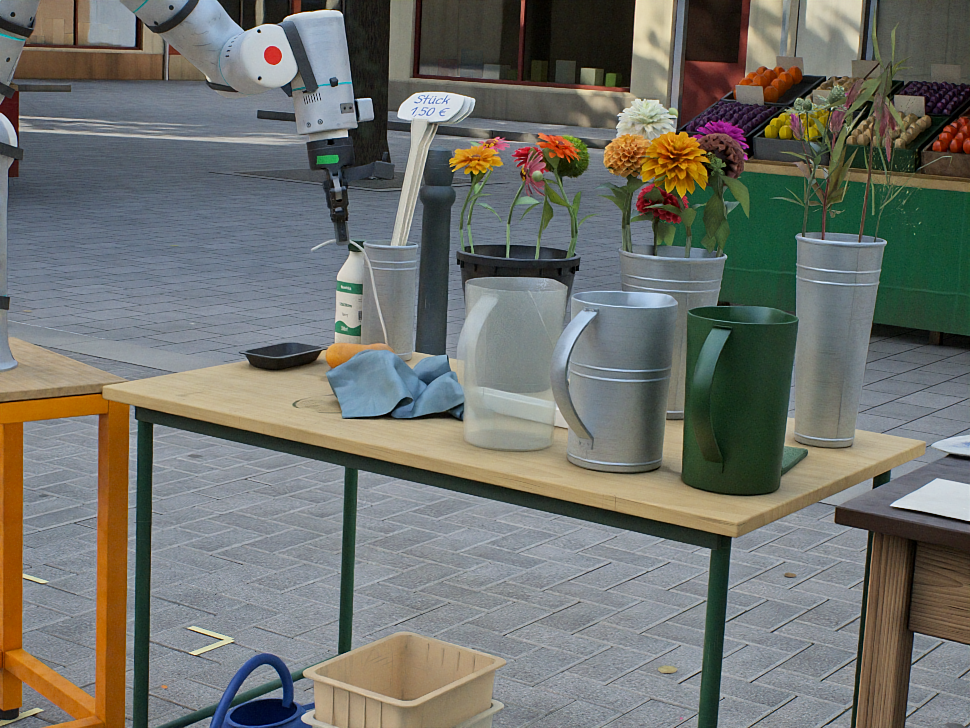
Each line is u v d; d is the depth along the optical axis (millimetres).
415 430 2545
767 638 4002
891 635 2021
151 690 3515
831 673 3810
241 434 2629
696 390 2189
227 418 2600
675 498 2237
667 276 2639
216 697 3485
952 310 8030
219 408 2625
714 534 2195
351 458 2514
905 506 1998
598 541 4710
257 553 4449
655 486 2292
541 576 4377
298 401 2701
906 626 2024
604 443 2345
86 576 4199
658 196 2742
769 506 2221
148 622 2822
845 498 5292
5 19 2726
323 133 2866
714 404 2251
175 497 4937
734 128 2698
